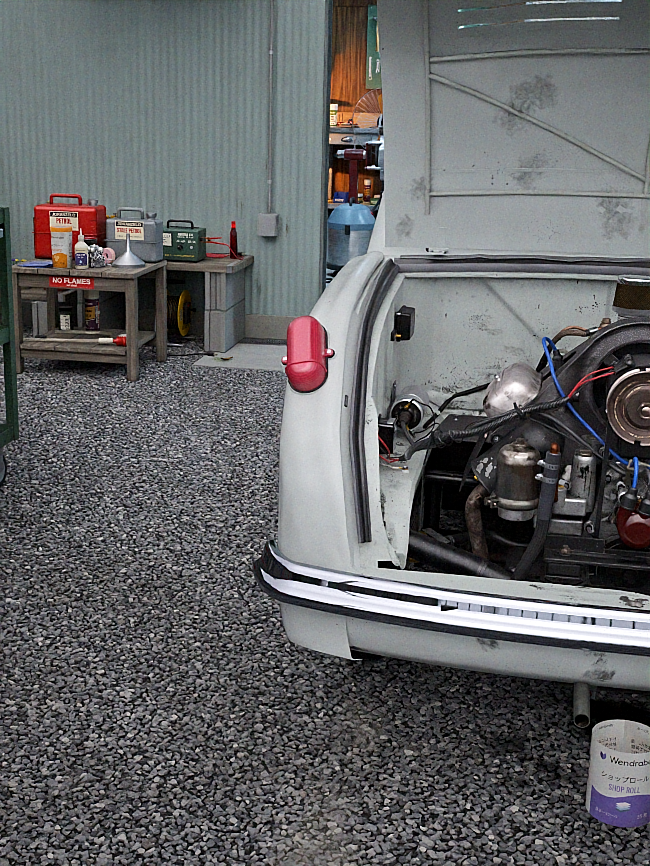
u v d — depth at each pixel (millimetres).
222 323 5878
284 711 2553
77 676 2682
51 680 2653
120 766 2323
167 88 6049
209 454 4297
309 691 2640
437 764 2358
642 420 2173
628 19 2318
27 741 2410
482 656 2140
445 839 2131
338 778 2301
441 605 2098
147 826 2144
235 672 2703
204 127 6065
